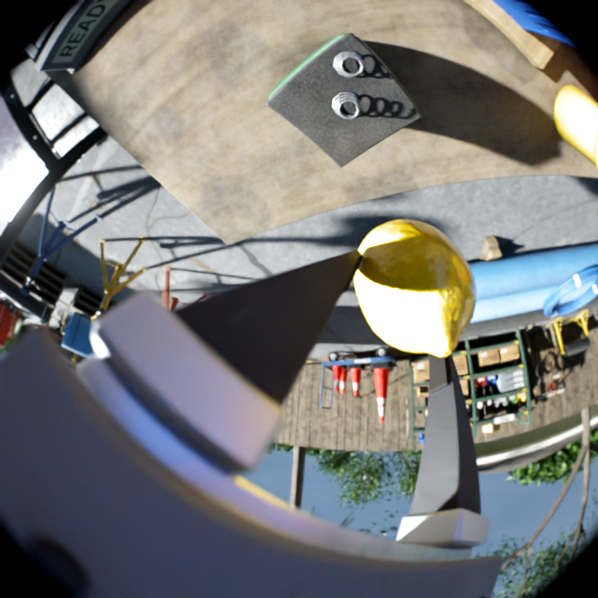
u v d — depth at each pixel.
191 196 0.261
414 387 3.236
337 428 3.973
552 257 1.002
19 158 0.196
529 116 0.097
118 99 0.121
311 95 0.087
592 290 0.912
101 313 1.388
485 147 0.157
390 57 0.105
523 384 2.264
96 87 0.095
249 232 0.324
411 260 0.079
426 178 0.215
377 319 0.090
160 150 0.194
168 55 0.096
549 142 0.107
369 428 3.704
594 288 0.876
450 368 0.085
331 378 4.487
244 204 0.276
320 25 0.086
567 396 1.962
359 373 3.683
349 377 4.330
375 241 0.098
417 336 0.079
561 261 0.948
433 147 0.178
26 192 0.314
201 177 0.235
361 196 0.254
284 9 0.071
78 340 1.103
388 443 3.421
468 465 0.051
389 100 0.083
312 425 4.198
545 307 1.265
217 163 0.219
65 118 0.411
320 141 0.113
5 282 0.599
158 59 0.096
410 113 0.088
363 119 0.097
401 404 3.648
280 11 0.073
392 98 0.082
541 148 0.121
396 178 0.224
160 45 0.083
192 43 0.091
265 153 0.210
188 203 0.272
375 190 0.243
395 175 0.220
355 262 0.089
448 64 0.093
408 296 0.077
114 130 0.154
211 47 0.100
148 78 0.112
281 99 0.090
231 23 0.080
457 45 0.071
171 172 0.224
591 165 0.083
